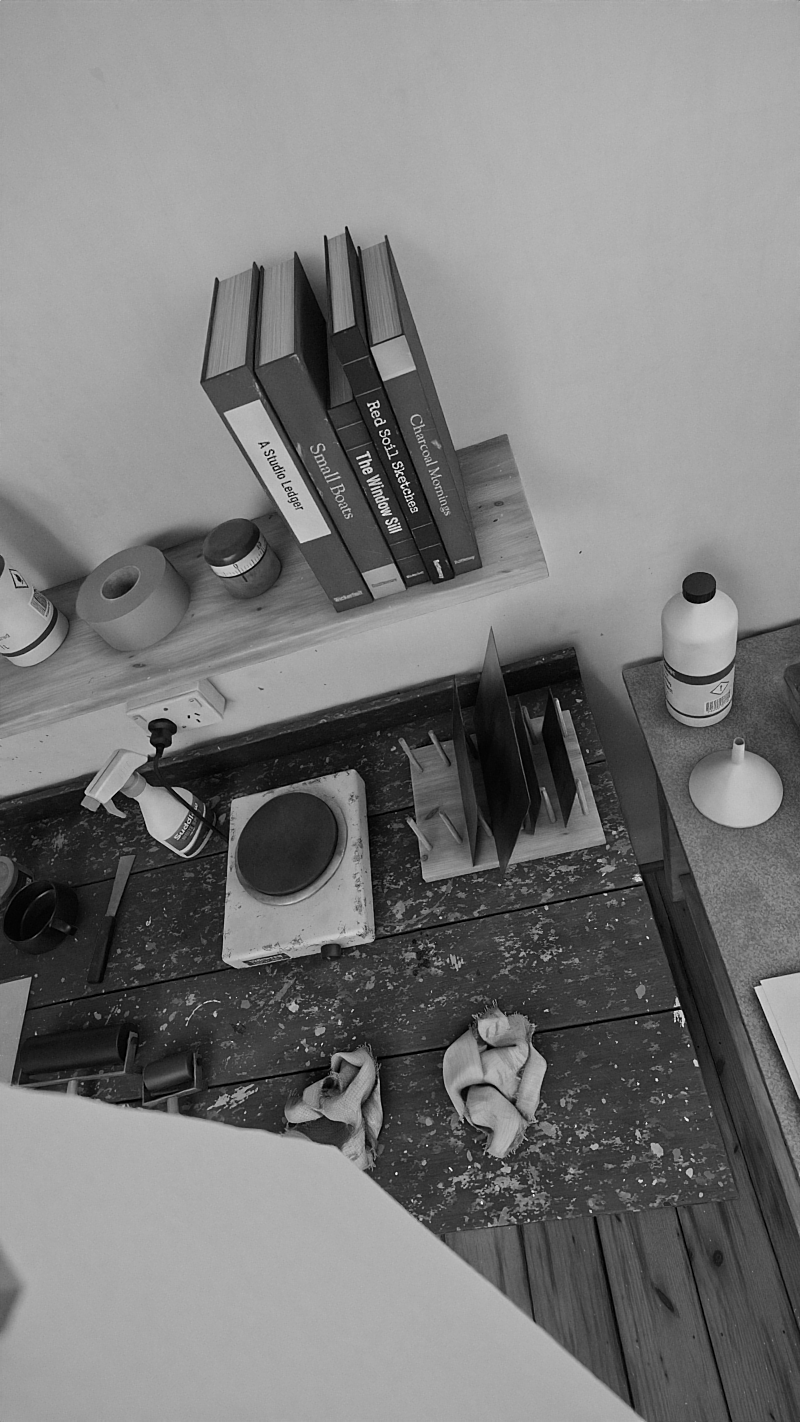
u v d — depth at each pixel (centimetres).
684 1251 134.8
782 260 65.6
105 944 105.6
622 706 120.5
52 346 65.9
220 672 72.7
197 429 73.6
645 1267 135.3
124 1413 7.4
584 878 90.3
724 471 83.8
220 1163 15.6
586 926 87.0
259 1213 14.5
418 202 59.4
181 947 103.0
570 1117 76.8
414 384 51.8
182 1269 10.7
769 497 87.5
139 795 100.0
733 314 69.2
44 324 64.3
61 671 78.0
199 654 72.5
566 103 55.0
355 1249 16.1
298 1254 13.8
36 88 51.6
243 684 106.9
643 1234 138.0
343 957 94.5
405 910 95.4
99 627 73.5
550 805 90.1
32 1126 11.8
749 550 94.3
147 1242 10.7
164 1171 13.4
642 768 137.7
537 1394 15.1
